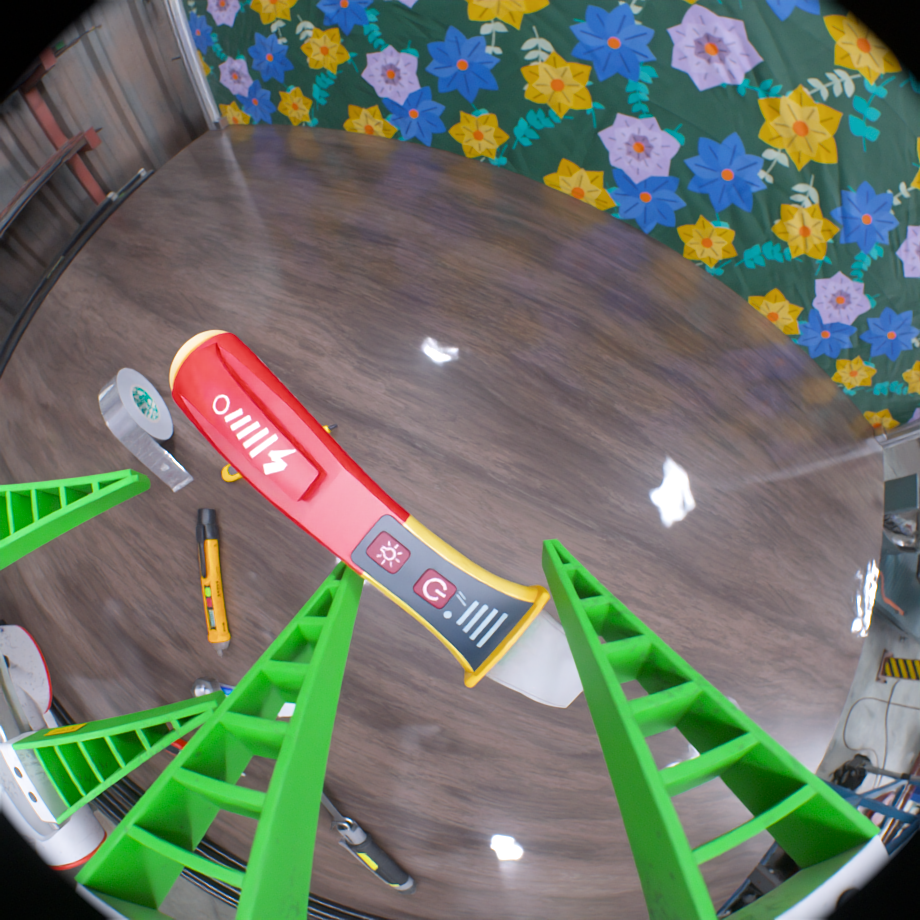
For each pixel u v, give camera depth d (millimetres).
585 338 429
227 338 81
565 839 269
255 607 314
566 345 423
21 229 433
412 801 275
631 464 393
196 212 438
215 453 348
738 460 412
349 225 444
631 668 60
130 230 422
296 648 67
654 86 267
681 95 260
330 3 240
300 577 328
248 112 491
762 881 260
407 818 267
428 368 397
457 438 380
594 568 360
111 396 251
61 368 344
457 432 381
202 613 304
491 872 248
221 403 72
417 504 359
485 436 383
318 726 50
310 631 69
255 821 238
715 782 294
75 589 277
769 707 327
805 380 475
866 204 206
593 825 276
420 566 79
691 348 448
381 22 278
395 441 373
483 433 384
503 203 482
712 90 229
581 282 453
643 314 452
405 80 386
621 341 434
